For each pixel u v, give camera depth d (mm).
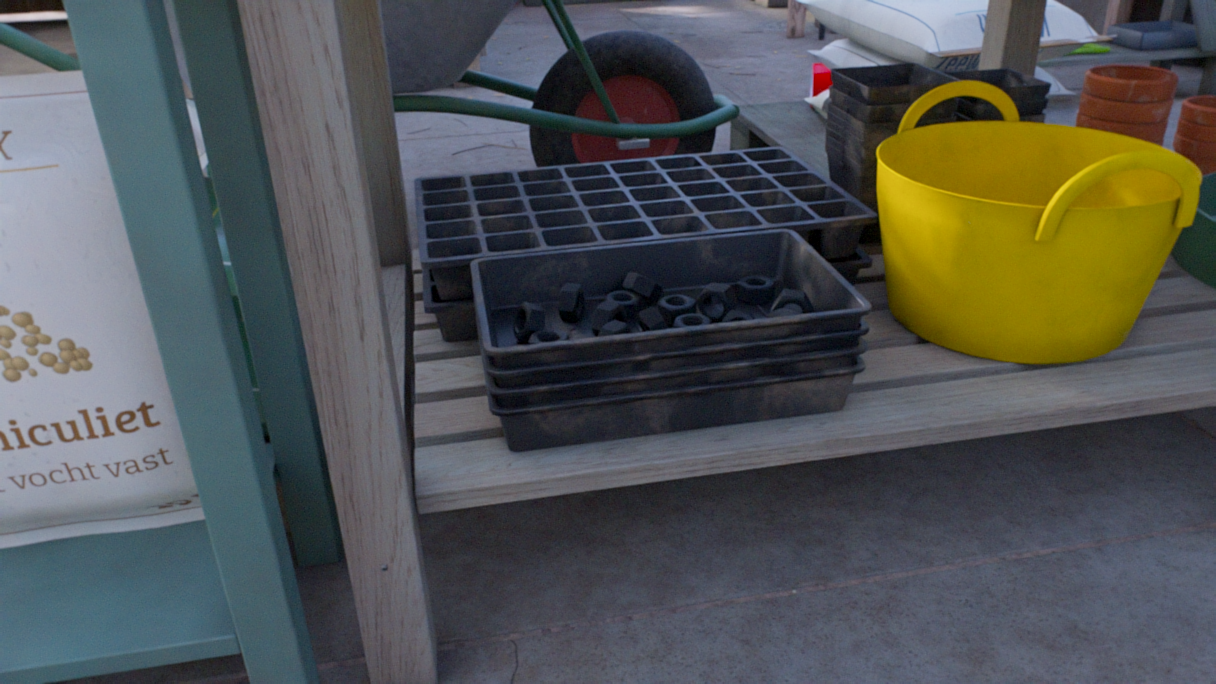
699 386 874
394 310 1221
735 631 945
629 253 1029
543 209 1206
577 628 959
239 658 931
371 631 848
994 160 1193
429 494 831
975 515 1098
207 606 796
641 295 1019
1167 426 1253
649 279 991
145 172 593
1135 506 1105
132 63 564
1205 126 1391
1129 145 1099
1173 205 917
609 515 1117
